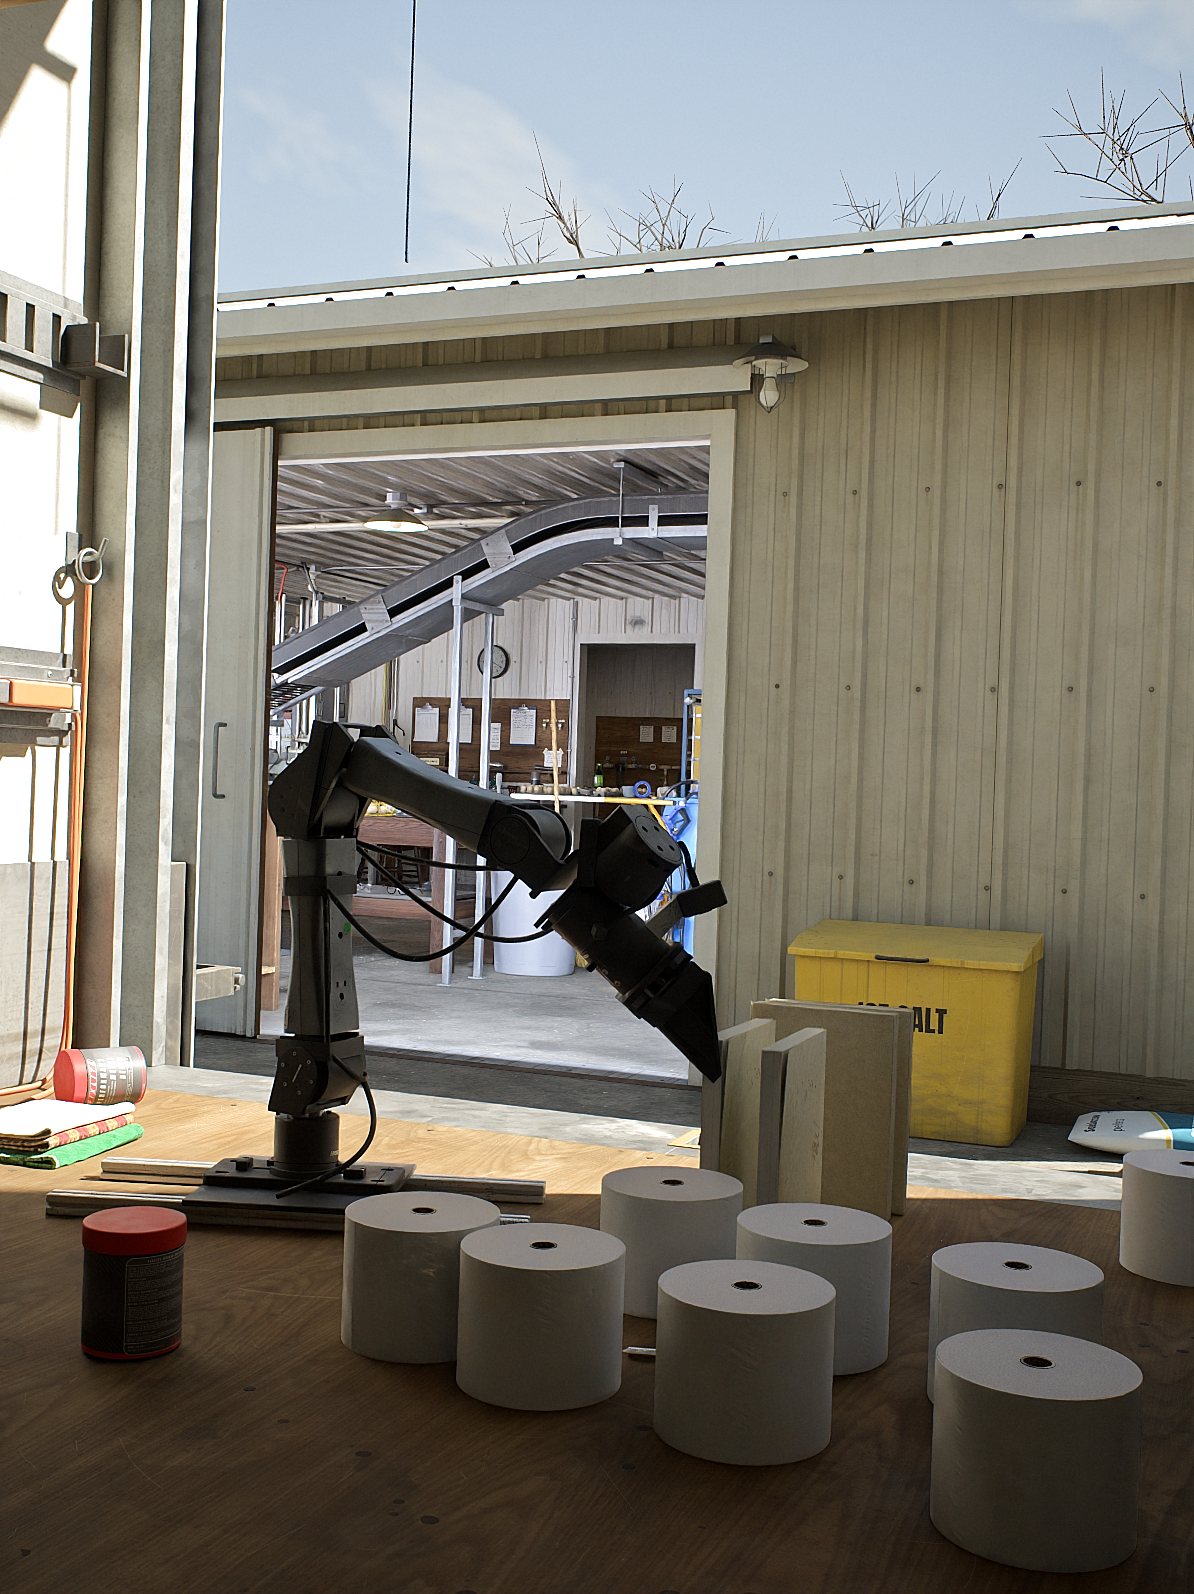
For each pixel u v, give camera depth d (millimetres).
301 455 6002
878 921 5204
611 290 5038
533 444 5658
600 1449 1082
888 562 5191
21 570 2180
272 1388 1169
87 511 2296
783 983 5316
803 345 5285
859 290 4799
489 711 8026
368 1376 1198
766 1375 1064
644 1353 1249
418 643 8225
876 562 5209
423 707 13972
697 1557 937
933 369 5142
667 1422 1095
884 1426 1138
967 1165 1934
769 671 5340
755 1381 1064
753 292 4866
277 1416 1119
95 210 2289
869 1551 951
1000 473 5063
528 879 1484
